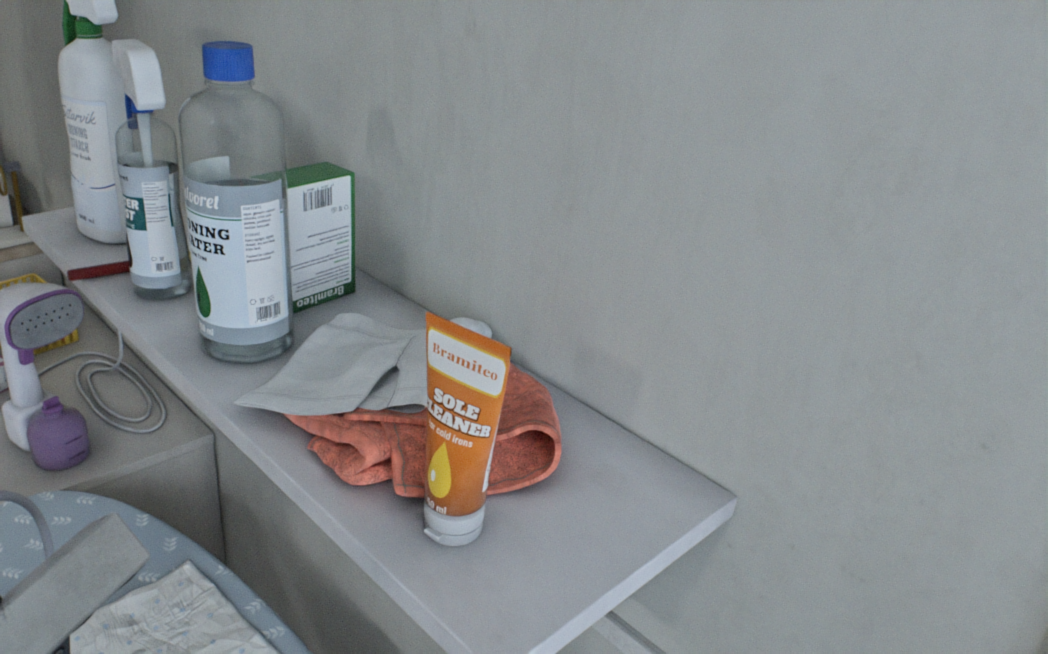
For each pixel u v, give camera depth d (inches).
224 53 22.23
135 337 27.58
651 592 26.34
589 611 18.48
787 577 22.25
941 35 15.81
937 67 16.05
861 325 18.76
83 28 30.00
